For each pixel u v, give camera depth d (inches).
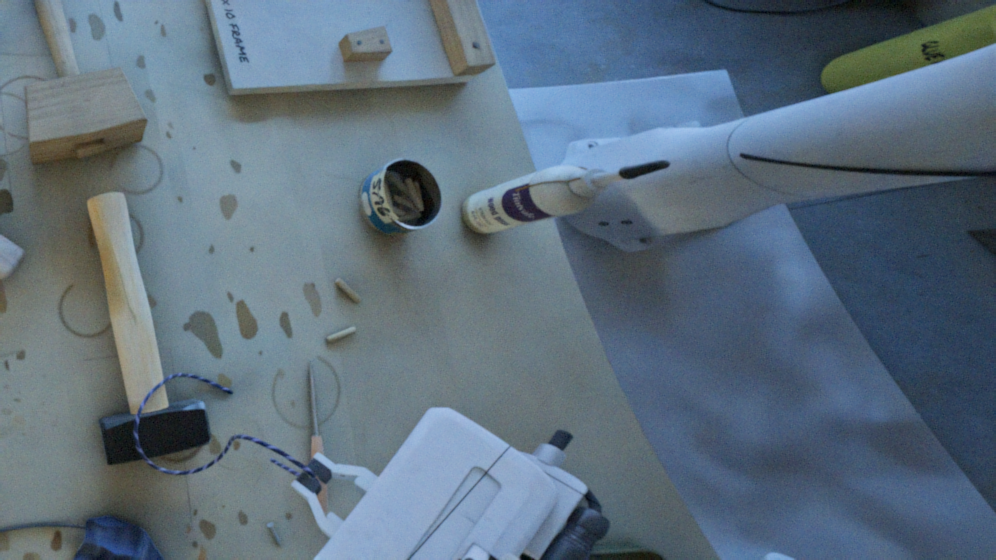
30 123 20.40
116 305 19.98
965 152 18.12
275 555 19.08
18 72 23.49
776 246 25.82
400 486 11.65
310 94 23.04
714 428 24.09
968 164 18.34
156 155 22.55
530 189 18.17
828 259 54.22
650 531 19.00
